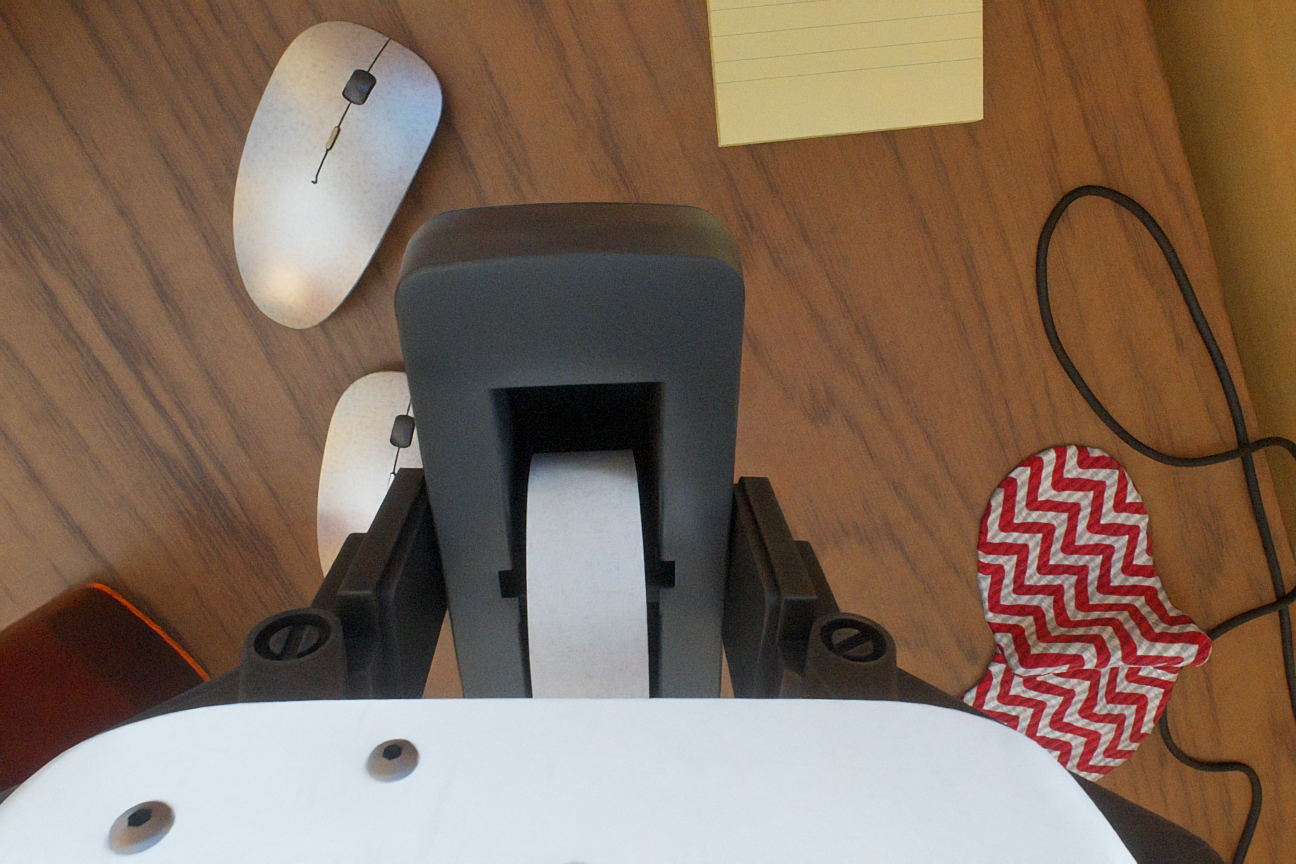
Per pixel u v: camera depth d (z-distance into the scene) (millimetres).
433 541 136
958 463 333
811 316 314
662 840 61
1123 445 336
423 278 106
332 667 96
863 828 64
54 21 270
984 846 63
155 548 319
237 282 296
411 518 126
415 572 122
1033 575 344
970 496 338
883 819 65
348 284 281
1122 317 322
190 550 320
